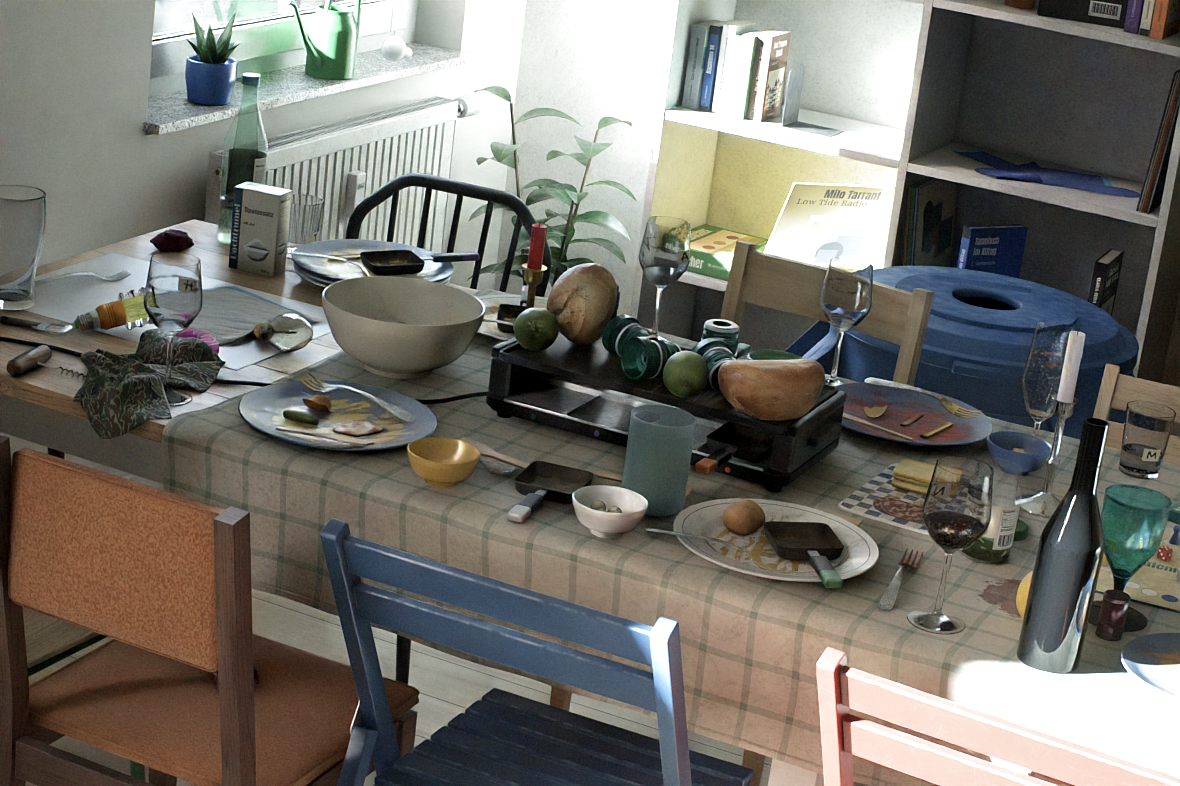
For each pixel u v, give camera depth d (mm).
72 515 2577
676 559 2743
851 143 5029
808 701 2642
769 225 5471
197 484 2956
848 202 5086
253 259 3691
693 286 5570
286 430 2947
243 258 3697
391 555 2508
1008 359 3875
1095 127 5063
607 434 3073
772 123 5135
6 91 3867
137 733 2741
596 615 2416
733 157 5468
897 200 4938
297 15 4714
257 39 4760
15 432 3183
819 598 2676
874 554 2778
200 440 2938
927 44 4828
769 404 2937
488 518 2787
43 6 3900
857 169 5338
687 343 3597
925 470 3101
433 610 2546
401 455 2971
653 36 5501
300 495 2884
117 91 4168
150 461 3086
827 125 5196
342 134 4752
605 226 5315
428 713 3913
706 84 5156
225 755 2600
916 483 3070
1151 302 4742
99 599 2590
